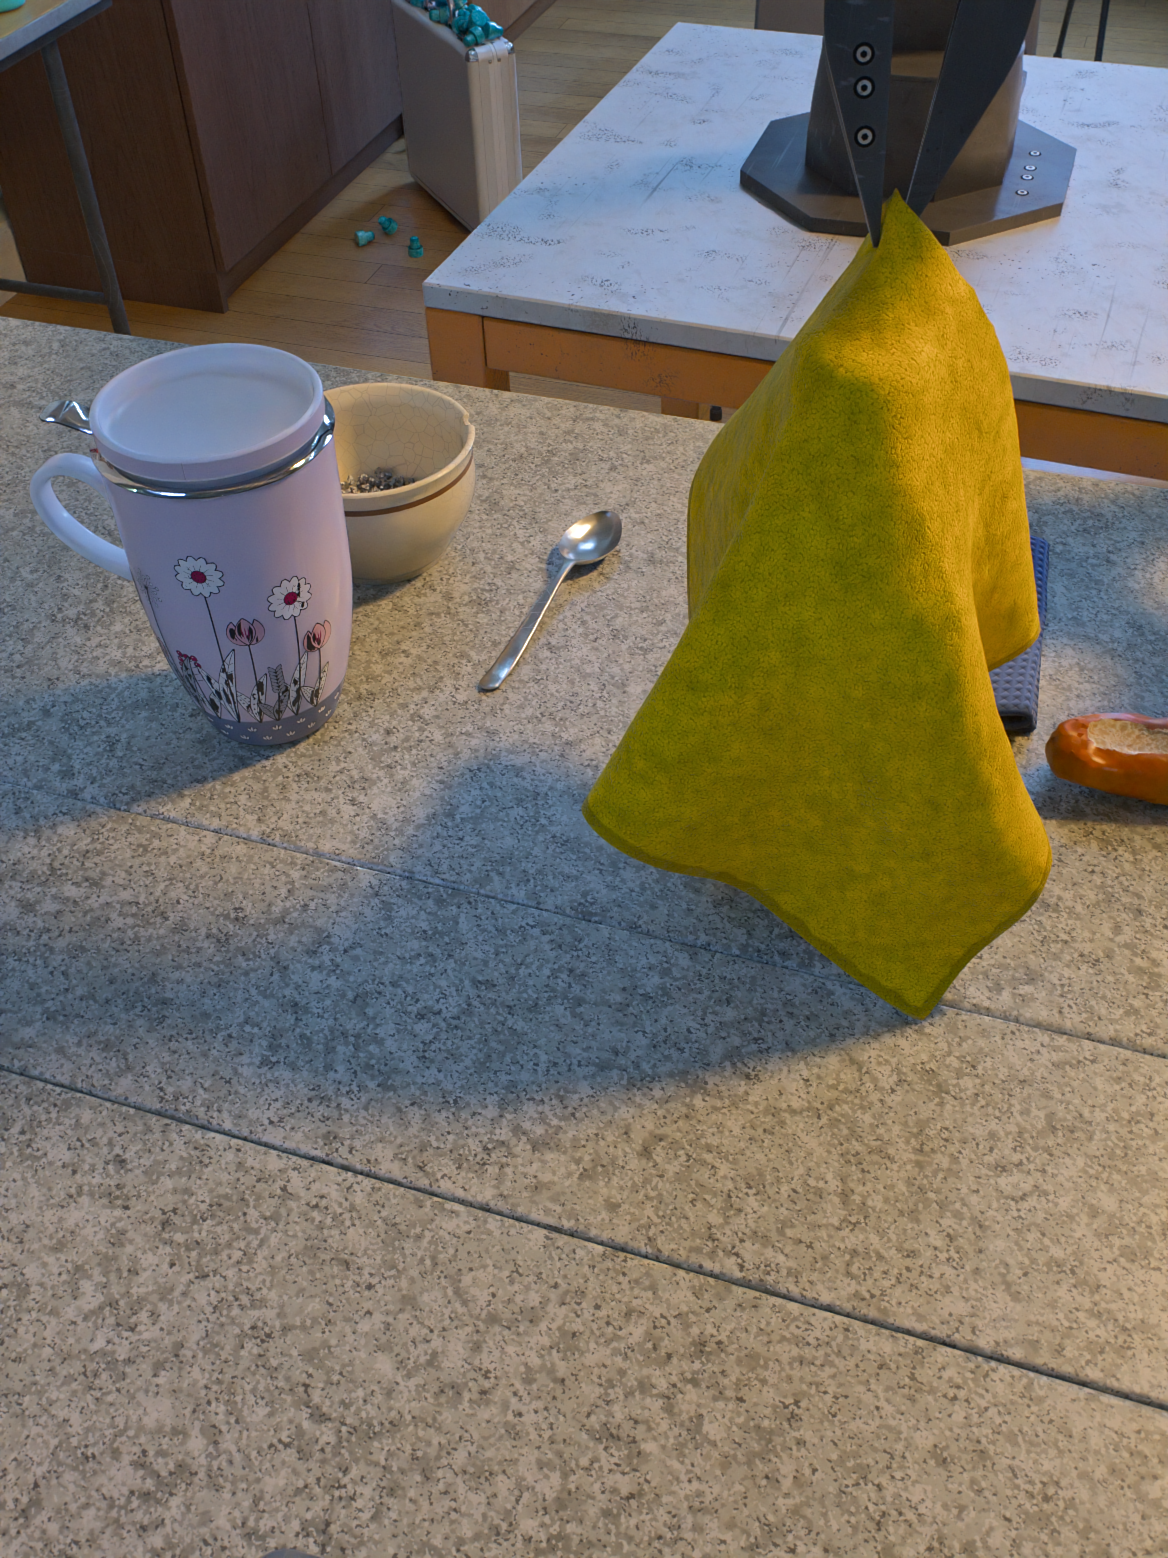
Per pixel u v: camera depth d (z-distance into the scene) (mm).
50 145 2744
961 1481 422
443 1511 421
